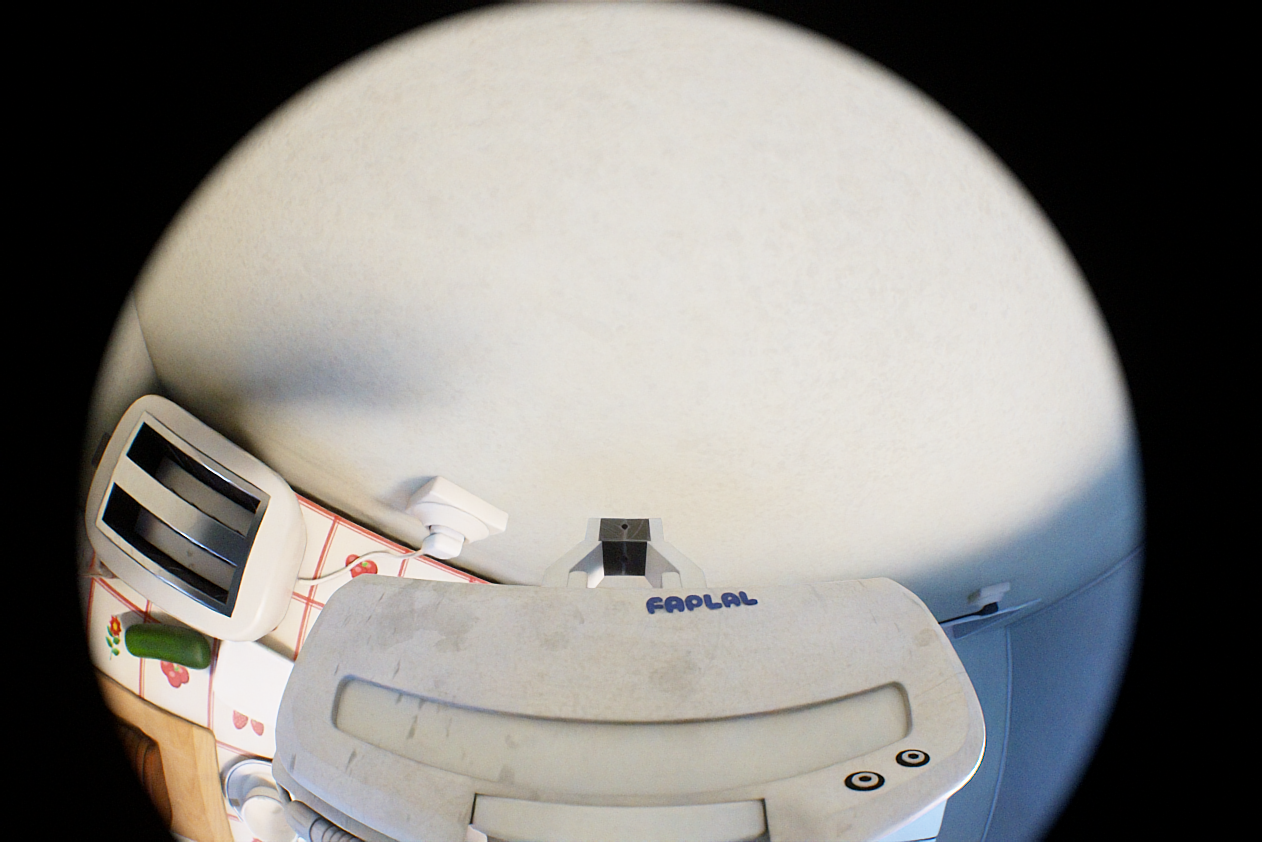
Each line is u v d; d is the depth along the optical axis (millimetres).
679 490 233
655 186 64
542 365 145
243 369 122
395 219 68
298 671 56
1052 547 160
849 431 146
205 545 108
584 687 63
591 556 113
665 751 53
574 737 56
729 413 157
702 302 104
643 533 120
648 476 223
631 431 183
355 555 354
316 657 61
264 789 133
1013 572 257
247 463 144
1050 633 417
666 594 84
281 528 168
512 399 169
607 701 61
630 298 108
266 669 191
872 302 79
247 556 140
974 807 464
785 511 236
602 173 61
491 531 310
